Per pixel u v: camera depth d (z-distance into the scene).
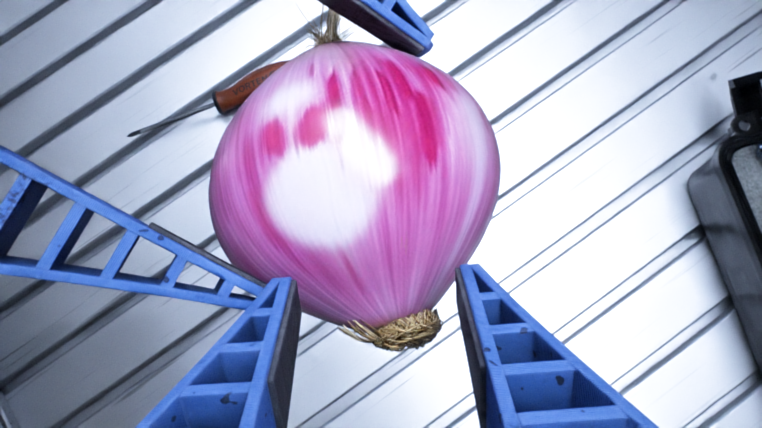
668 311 0.435
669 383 0.425
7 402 0.452
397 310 0.146
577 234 0.462
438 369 0.437
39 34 0.512
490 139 0.151
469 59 0.483
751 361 0.424
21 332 0.462
